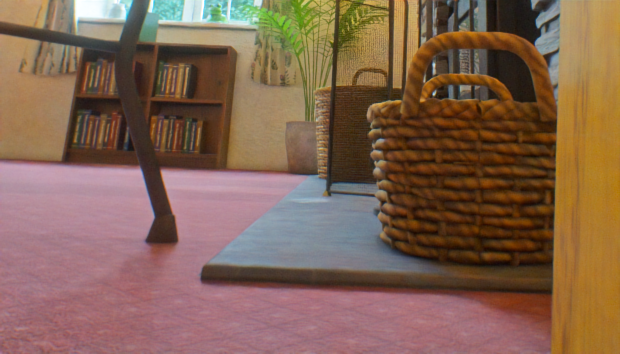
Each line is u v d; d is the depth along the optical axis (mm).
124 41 668
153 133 3289
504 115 554
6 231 695
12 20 3638
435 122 566
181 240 686
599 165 108
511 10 1433
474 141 559
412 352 327
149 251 604
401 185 601
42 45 3566
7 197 1104
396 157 599
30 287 435
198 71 3561
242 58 3608
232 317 380
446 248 552
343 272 492
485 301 454
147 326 353
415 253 571
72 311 377
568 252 115
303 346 329
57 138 3447
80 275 481
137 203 1101
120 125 3297
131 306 395
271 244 608
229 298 428
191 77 3417
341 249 595
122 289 440
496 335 366
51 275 476
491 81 837
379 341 344
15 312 370
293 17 3591
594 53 115
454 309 425
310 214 921
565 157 121
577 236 112
